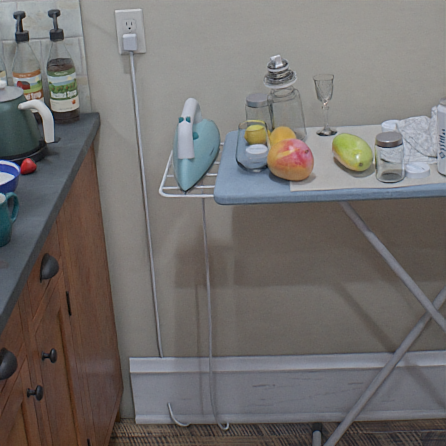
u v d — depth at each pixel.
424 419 3.264
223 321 3.260
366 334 3.235
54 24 2.914
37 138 2.838
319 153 2.838
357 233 3.151
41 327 2.522
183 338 3.286
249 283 3.220
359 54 3.012
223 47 3.036
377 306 3.208
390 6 2.970
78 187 2.940
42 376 2.503
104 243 3.206
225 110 3.084
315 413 3.301
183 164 2.741
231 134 2.994
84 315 2.924
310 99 3.056
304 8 2.990
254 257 3.196
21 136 2.800
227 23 3.018
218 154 2.912
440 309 3.196
